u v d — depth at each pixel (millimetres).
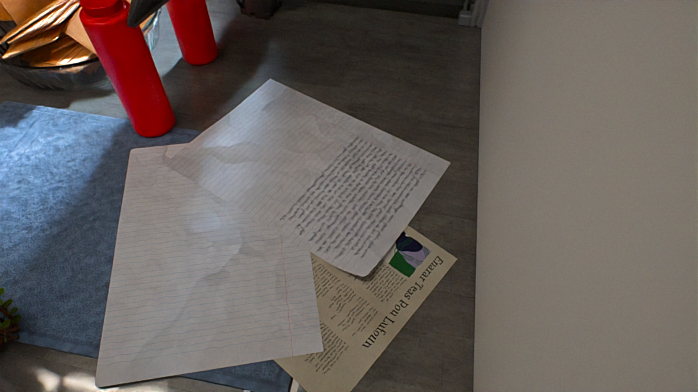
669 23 191
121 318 450
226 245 501
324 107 642
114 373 419
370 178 565
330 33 749
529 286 312
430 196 552
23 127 605
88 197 538
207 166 566
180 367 423
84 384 418
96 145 588
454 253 506
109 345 434
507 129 454
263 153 581
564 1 338
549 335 263
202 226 515
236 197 539
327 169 568
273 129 609
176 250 496
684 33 179
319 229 515
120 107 637
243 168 565
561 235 270
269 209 530
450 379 425
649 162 189
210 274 480
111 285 471
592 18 278
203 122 622
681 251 159
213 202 535
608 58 245
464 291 478
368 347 441
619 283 197
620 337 189
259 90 662
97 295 465
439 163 583
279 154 580
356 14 783
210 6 791
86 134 599
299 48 724
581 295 231
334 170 567
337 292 473
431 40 742
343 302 467
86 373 423
